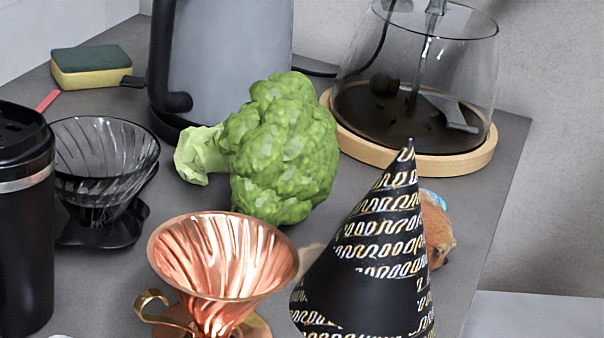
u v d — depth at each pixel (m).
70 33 1.061
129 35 1.134
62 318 0.632
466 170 0.884
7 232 0.534
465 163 0.875
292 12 0.827
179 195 0.797
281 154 0.679
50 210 0.558
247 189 0.691
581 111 1.007
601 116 0.999
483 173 0.898
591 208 1.072
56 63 0.965
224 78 0.821
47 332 0.617
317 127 0.692
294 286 0.694
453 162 0.867
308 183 0.699
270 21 0.799
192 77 0.832
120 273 0.686
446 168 0.870
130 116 0.927
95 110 0.932
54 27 1.022
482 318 0.811
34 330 0.609
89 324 0.629
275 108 0.679
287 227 0.769
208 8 0.787
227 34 0.796
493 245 1.170
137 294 0.665
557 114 1.022
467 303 0.699
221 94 0.831
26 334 0.606
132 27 1.161
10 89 0.957
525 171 1.085
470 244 0.776
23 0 0.943
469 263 0.749
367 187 0.846
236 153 0.700
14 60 0.969
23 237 0.544
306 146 0.683
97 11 1.103
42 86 0.971
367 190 0.841
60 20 1.029
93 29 1.111
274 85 0.687
